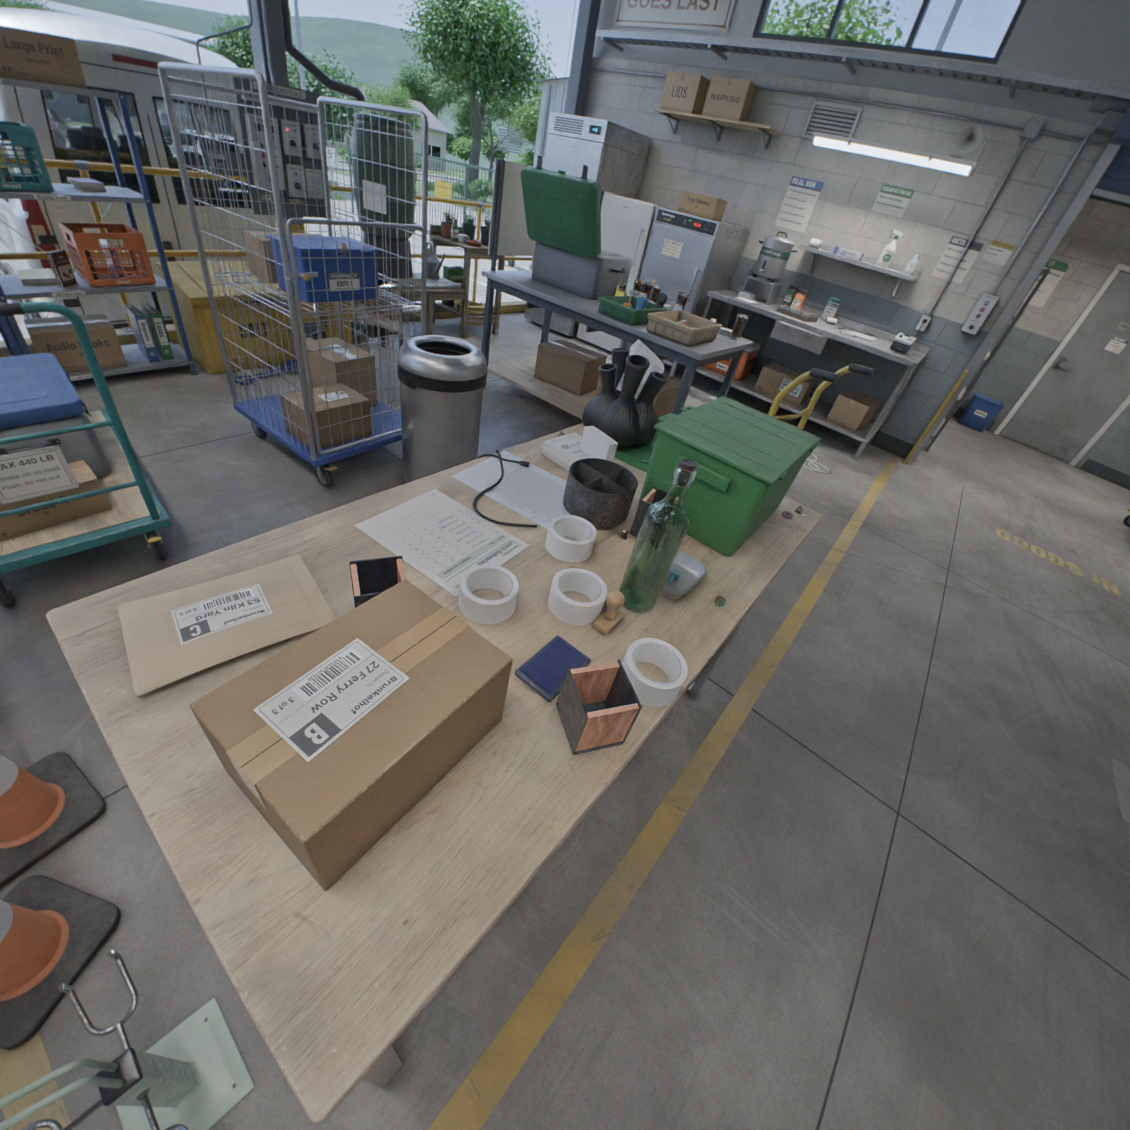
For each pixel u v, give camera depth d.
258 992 0.424
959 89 3.354
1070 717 2.173
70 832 1.164
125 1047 0.778
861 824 1.587
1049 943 1.379
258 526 2.182
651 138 4.803
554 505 1.135
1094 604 3.063
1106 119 2.794
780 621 2.328
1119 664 2.584
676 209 4.686
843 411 4.218
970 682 2.236
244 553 0.840
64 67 2.146
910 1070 1.104
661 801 1.534
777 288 4.451
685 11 4.205
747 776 1.655
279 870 0.499
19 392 1.738
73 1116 0.837
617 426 1.332
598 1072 1.026
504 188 3.149
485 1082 0.984
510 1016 1.075
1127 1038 1.209
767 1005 1.167
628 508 1.087
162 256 2.770
